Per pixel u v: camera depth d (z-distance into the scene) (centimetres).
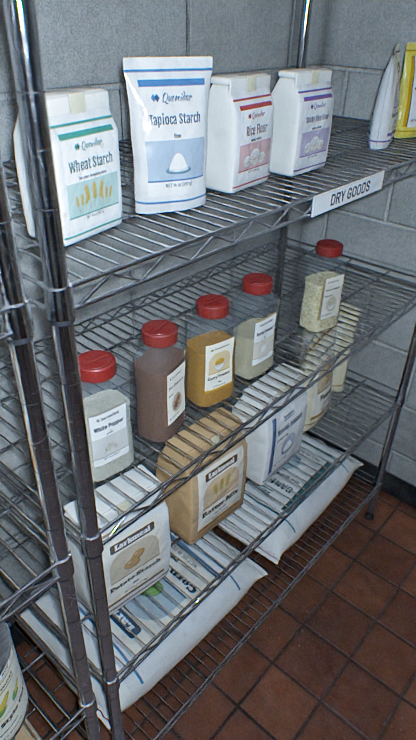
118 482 104.0
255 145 86.1
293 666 158.3
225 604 144.9
